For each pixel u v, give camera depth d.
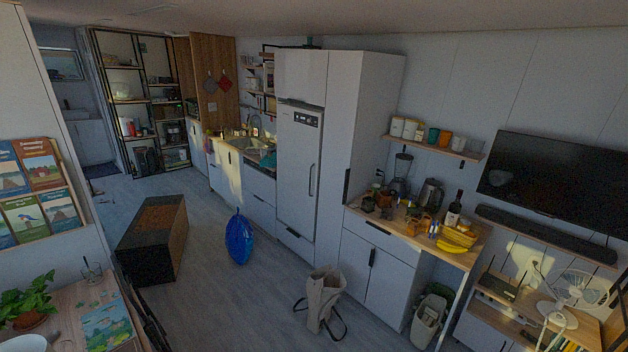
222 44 3.270
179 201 2.722
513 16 1.129
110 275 1.413
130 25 2.834
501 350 1.632
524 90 1.489
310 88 1.875
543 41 1.385
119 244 2.070
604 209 1.283
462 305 2.102
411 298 1.850
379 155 2.092
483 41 1.562
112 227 2.941
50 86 1.097
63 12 2.139
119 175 4.154
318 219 2.206
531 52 1.428
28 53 1.025
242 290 2.256
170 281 2.278
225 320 1.992
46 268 1.286
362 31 1.935
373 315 2.112
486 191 1.625
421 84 1.876
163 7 1.461
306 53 1.815
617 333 1.340
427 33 1.752
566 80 1.363
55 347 1.065
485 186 1.621
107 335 1.117
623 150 1.291
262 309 2.098
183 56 3.968
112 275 1.413
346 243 2.037
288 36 2.667
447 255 1.476
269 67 2.722
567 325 1.422
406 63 1.912
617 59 1.231
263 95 3.140
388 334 1.971
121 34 3.611
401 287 1.763
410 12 1.175
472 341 1.791
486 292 1.635
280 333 1.924
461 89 1.707
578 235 1.491
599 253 1.332
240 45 3.318
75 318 1.181
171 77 4.092
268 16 1.552
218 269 2.460
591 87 1.310
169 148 4.270
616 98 1.263
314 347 1.846
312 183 2.126
